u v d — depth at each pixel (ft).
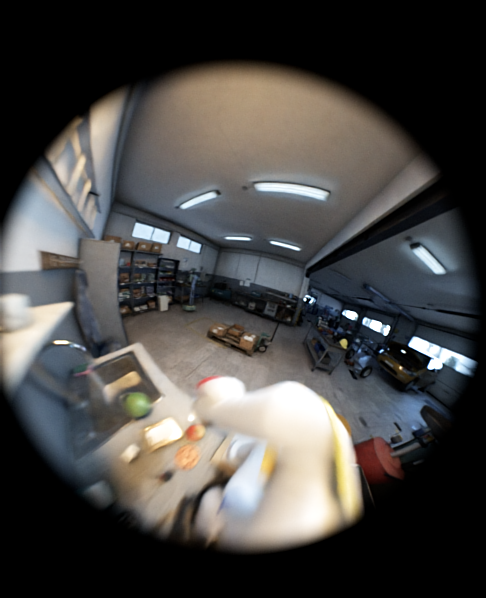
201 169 1.638
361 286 7.299
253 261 17.116
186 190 3.087
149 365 1.365
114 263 1.699
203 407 0.480
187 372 4.193
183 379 3.671
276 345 8.868
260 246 13.707
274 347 8.485
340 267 7.523
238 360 6.215
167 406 0.795
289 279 15.259
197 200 4.136
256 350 7.270
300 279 14.454
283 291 15.548
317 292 32.013
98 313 1.423
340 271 8.422
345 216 1.791
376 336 7.774
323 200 1.854
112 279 1.820
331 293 24.484
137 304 7.794
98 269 1.141
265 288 17.196
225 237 12.485
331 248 4.669
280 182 1.989
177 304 13.024
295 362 6.525
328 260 5.981
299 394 0.179
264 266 16.546
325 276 14.061
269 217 5.747
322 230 4.201
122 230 3.297
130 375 1.136
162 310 9.788
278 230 7.397
